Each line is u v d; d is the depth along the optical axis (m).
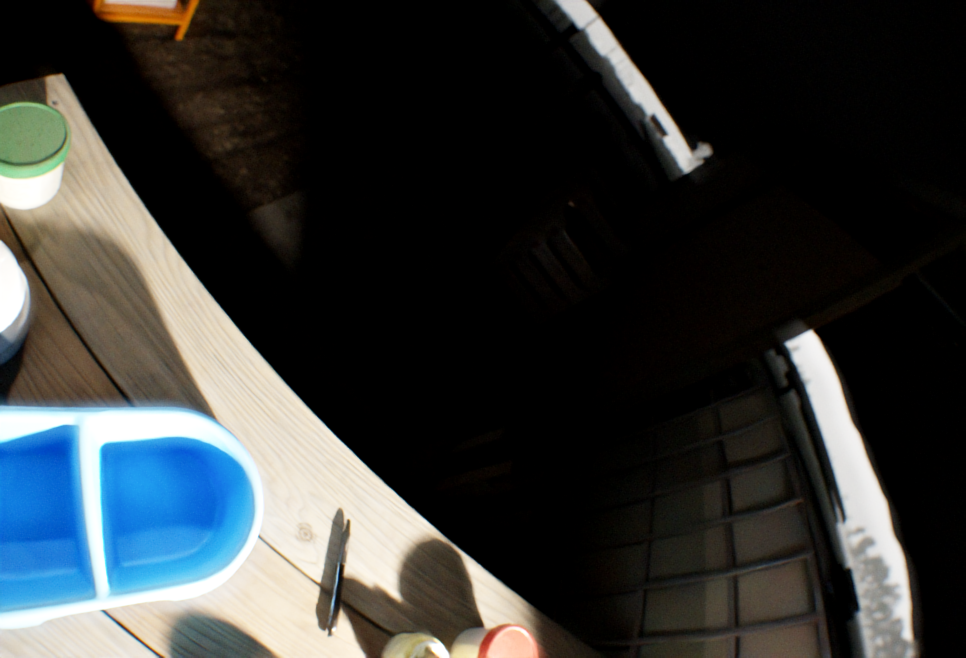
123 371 0.333
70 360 0.293
